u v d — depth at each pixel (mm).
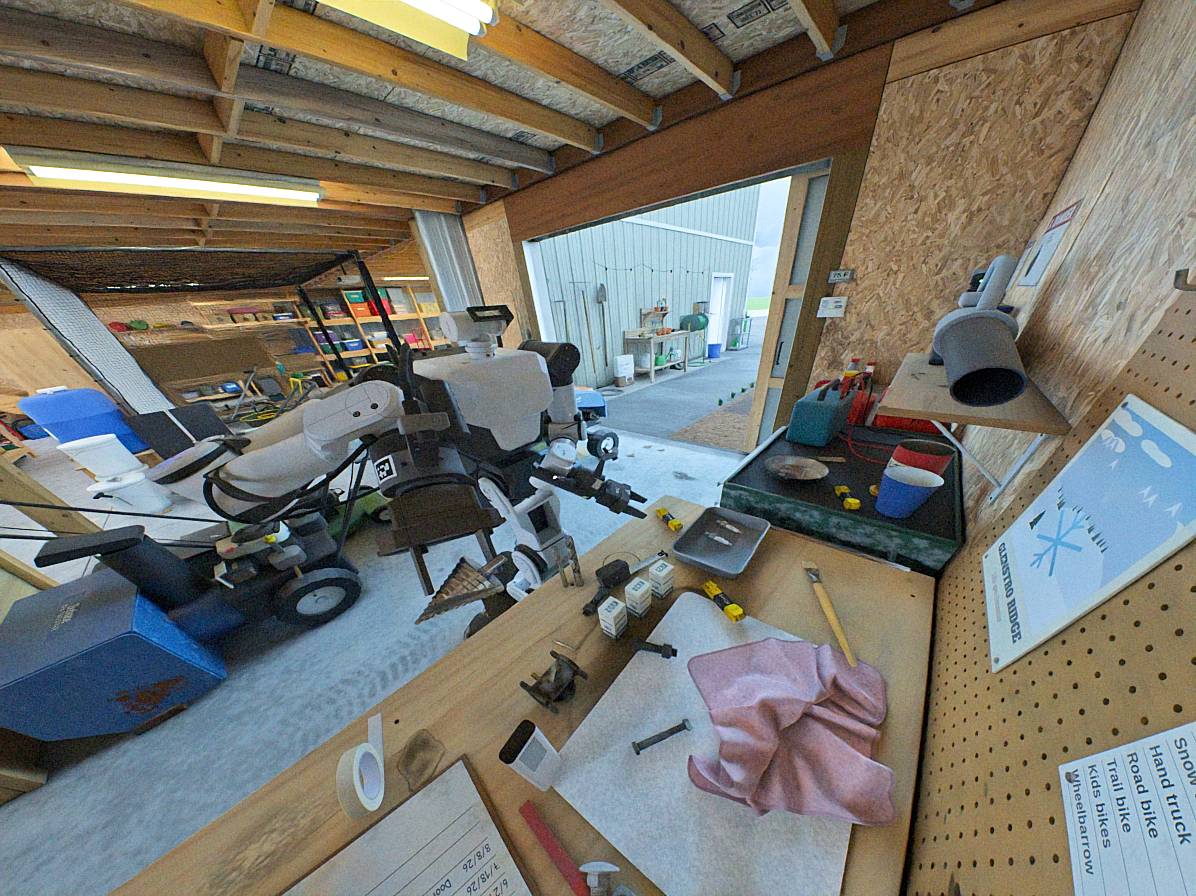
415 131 1681
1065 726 230
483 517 356
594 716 446
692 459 2834
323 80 1365
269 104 1312
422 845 337
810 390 2085
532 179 2429
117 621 1050
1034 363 676
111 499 2439
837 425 1043
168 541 2224
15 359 2545
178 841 838
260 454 370
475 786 383
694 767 384
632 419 3926
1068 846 184
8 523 2616
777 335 2214
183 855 334
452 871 317
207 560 1681
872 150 1395
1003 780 257
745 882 298
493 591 329
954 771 319
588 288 4602
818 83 1377
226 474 363
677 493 2352
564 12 1138
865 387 1725
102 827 864
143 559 1148
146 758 1029
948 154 1276
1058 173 1142
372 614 1549
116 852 815
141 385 3726
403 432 277
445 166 2160
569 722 445
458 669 525
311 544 1595
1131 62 800
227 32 950
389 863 324
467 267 3367
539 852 330
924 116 1258
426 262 3158
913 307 1591
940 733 375
